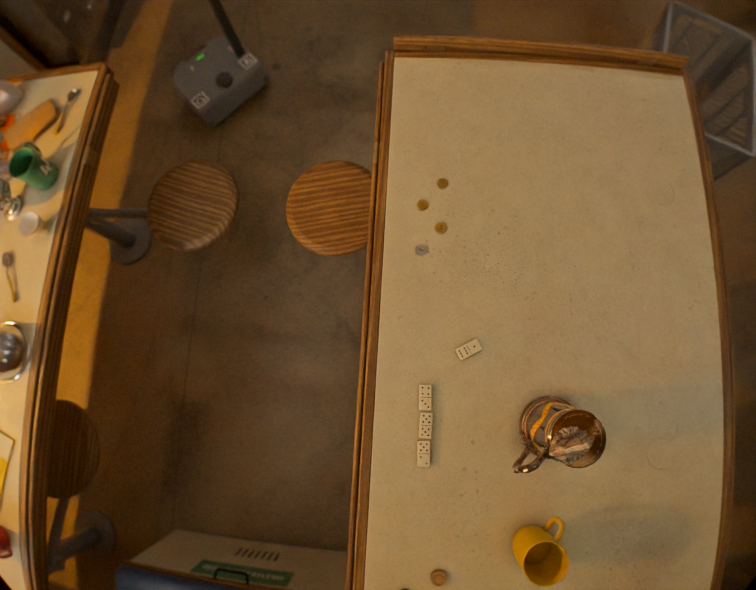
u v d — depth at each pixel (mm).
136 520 1469
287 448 1496
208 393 1553
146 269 1670
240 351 1578
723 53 1437
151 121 1816
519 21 1808
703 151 849
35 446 814
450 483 749
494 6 1832
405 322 813
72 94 981
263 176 1721
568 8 1811
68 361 1612
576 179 852
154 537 1453
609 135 868
